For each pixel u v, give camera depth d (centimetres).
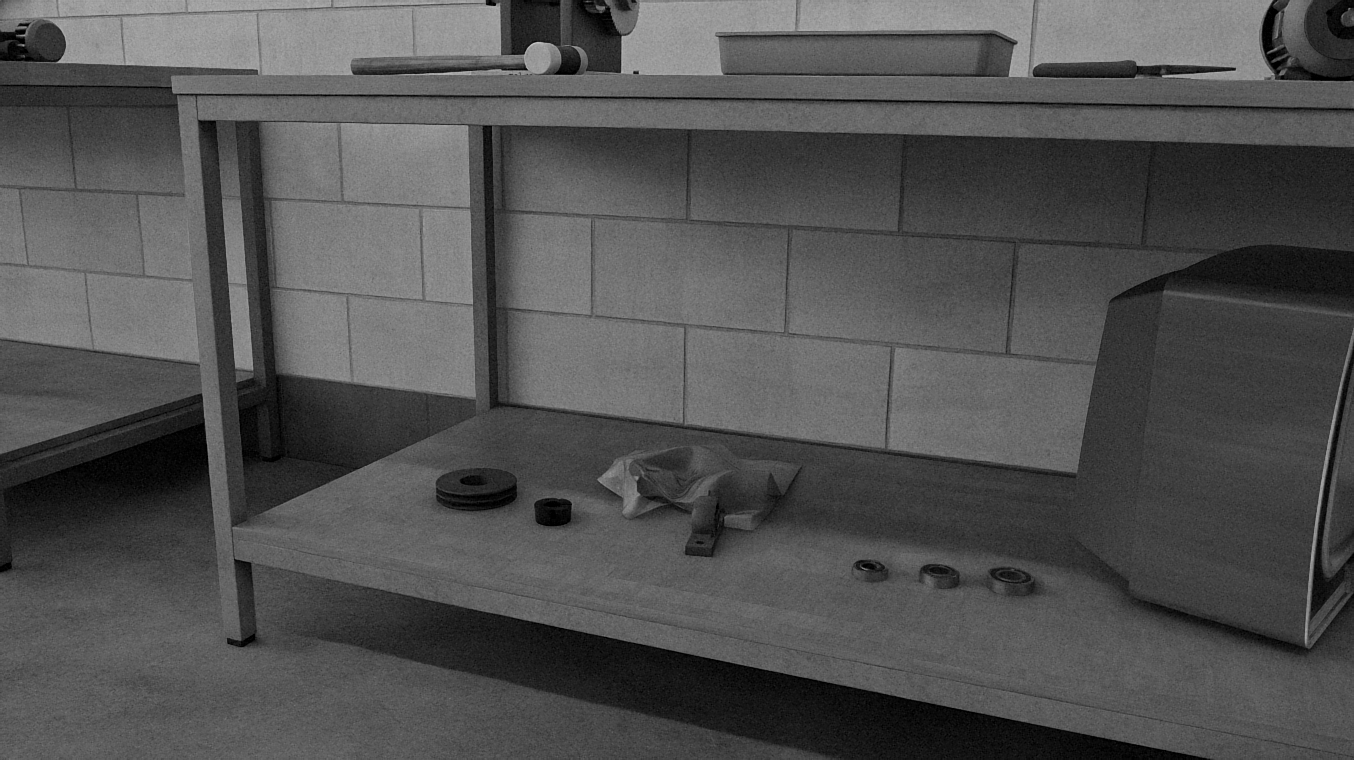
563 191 224.0
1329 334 123.2
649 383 225.8
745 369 217.3
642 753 147.7
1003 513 178.6
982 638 136.7
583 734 152.0
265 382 258.1
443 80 138.5
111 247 274.4
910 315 202.8
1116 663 130.7
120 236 272.5
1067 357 193.9
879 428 209.5
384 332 248.2
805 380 213.1
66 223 278.6
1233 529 133.2
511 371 237.7
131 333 278.0
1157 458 137.8
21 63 193.1
